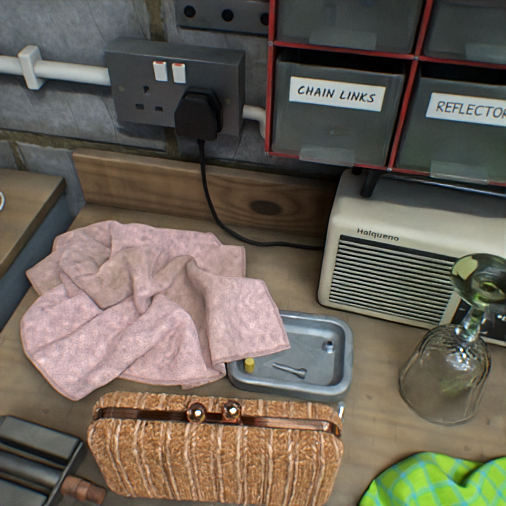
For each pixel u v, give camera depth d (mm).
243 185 685
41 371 556
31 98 685
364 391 565
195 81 578
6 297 675
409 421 542
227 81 570
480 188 511
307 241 719
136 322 585
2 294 665
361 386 569
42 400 554
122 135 697
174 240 650
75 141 721
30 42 628
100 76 612
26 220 698
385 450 521
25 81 669
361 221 533
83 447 503
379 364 588
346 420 542
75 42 616
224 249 666
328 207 682
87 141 717
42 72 623
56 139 725
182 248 655
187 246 654
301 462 406
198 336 606
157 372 573
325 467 412
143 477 443
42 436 502
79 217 747
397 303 588
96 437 408
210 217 737
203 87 579
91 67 616
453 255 523
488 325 552
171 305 599
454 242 516
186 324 584
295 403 428
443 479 461
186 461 415
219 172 684
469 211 543
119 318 608
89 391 550
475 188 514
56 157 749
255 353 582
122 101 615
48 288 647
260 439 403
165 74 572
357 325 624
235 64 556
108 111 675
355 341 609
